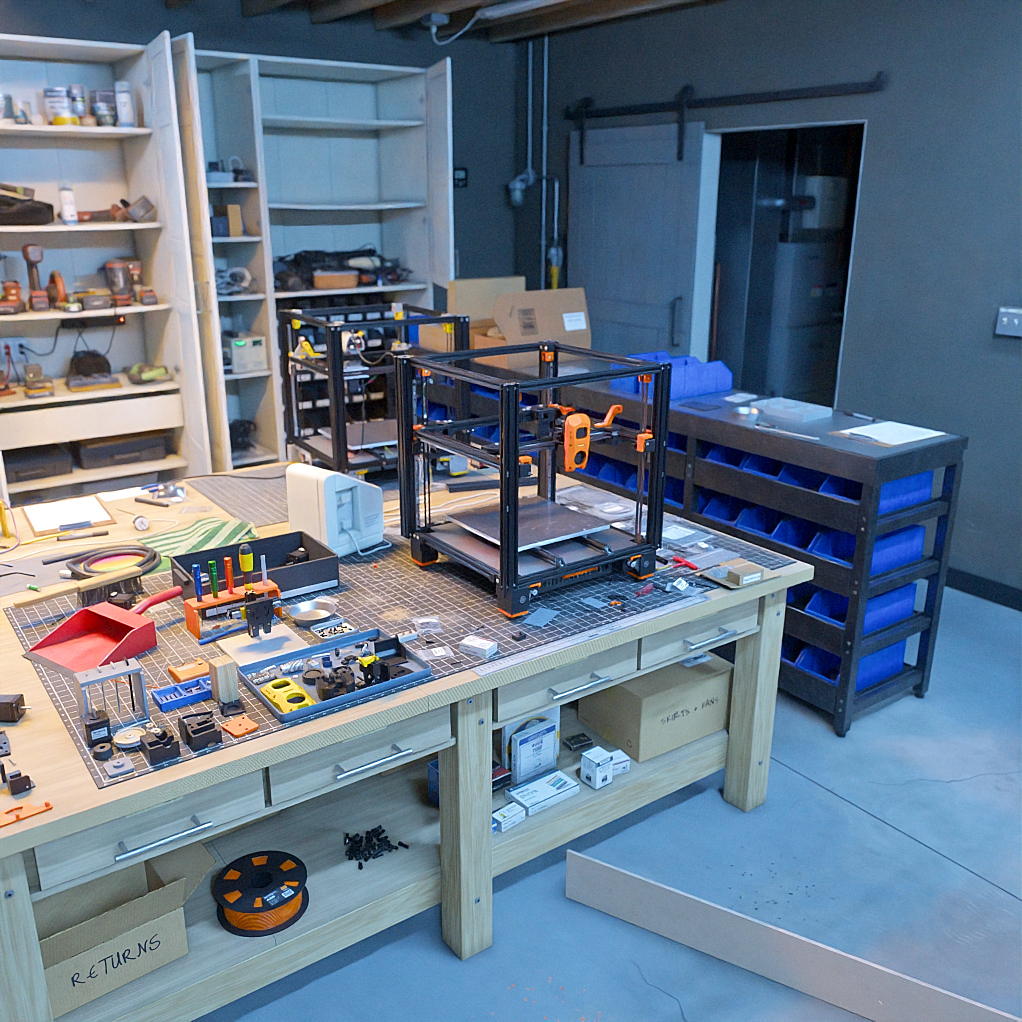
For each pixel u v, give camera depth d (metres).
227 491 3.253
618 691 2.695
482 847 2.207
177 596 2.273
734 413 3.487
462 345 3.257
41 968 1.654
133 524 2.938
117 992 1.907
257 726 1.809
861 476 2.937
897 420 4.478
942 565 3.276
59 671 2.027
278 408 5.283
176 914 1.961
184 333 4.665
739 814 2.805
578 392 3.967
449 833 2.197
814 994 2.165
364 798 2.518
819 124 4.581
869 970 2.076
